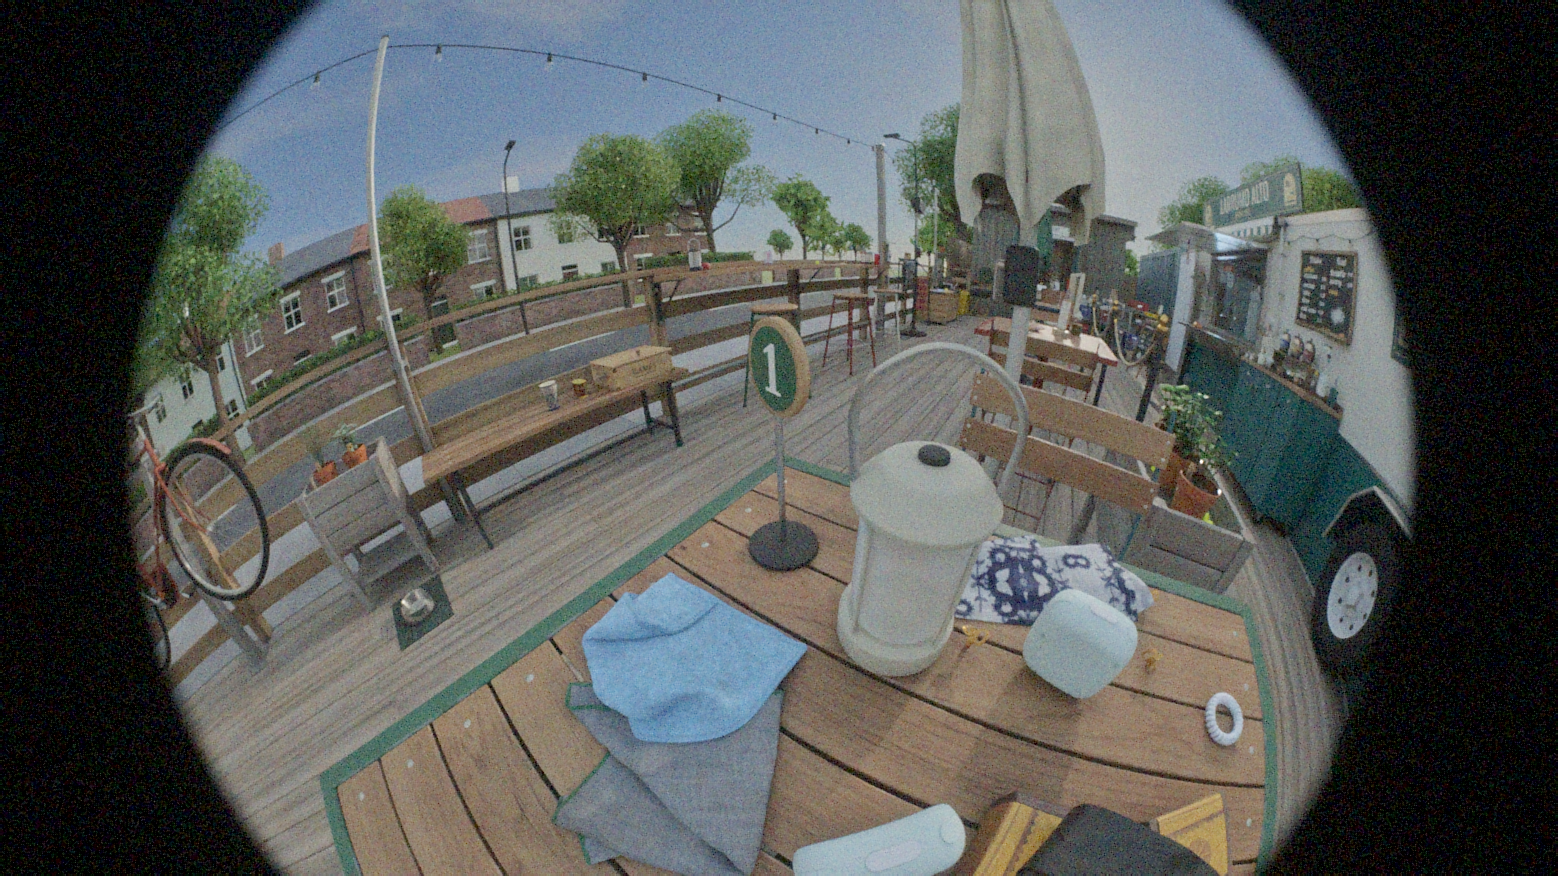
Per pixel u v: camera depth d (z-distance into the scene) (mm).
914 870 80
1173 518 489
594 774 169
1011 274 758
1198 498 476
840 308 4123
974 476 181
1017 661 226
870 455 2001
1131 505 474
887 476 190
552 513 1645
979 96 498
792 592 318
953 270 8123
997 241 6503
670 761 178
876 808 153
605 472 1977
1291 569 588
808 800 163
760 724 204
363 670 707
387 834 70
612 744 185
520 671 235
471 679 217
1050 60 356
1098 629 163
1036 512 1452
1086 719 166
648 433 2403
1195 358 2493
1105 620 163
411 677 765
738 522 409
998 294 7045
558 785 159
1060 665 185
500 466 1755
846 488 457
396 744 140
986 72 456
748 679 238
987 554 317
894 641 225
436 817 105
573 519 1602
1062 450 564
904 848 88
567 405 1671
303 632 705
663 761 176
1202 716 114
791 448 2116
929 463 187
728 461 2021
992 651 240
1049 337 1439
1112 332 2074
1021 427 166
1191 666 156
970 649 246
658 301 2246
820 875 84
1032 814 106
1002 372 157
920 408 2563
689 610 295
